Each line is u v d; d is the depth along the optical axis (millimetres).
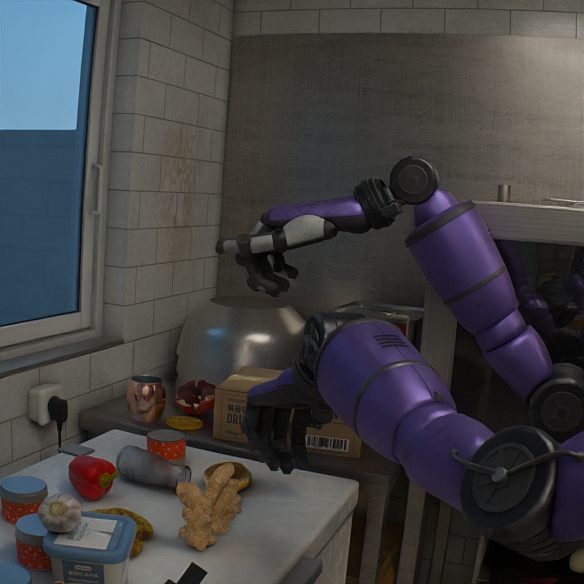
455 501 729
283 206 1283
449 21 2125
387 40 2195
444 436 766
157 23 1960
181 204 2172
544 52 2017
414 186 1223
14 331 1642
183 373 1985
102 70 1888
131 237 1934
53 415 1576
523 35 2042
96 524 947
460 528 2141
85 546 878
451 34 2120
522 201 2057
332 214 1252
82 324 1894
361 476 1486
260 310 1971
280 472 1461
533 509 616
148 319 2043
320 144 2285
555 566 1533
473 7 2095
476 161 2106
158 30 1968
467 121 2112
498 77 2072
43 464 1387
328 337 999
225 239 1272
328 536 1257
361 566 1514
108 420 1723
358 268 2249
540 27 2022
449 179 2137
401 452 820
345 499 1349
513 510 631
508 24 2058
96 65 1861
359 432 900
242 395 1620
